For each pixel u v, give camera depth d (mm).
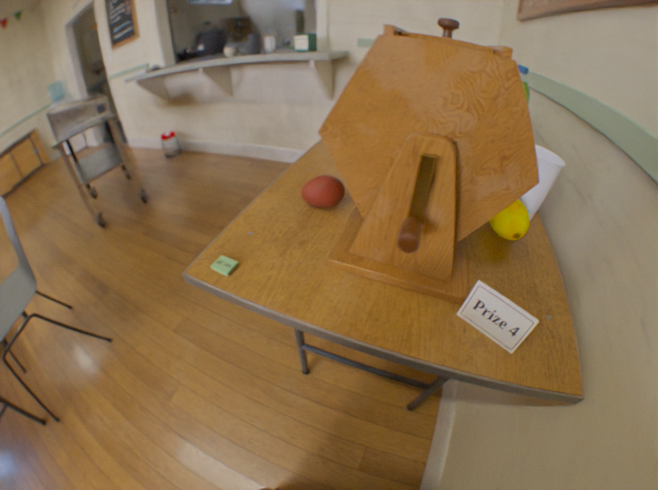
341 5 1220
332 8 1249
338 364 960
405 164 256
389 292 345
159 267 1319
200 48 1957
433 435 747
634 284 194
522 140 208
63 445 589
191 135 2377
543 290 335
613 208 259
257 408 835
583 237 339
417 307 327
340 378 919
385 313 322
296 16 5763
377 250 350
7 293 614
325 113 1776
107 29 1714
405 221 266
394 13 1157
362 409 833
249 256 395
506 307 267
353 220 430
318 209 480
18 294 619
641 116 172
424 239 307
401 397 857
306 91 1708
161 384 869
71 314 1060
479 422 519
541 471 234
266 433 772
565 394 218
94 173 1413
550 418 283
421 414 806
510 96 187
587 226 330
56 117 993
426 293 337
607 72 234
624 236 228
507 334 270
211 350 992
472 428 539
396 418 803
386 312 323
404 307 327
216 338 1032
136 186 1651
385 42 203
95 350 936
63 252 1413
